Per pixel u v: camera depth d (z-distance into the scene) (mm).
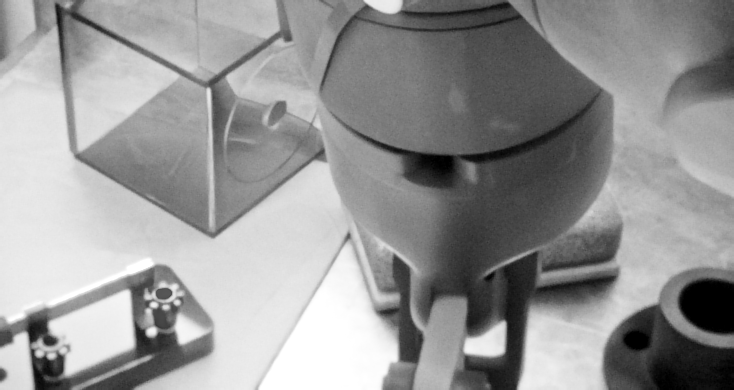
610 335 632
